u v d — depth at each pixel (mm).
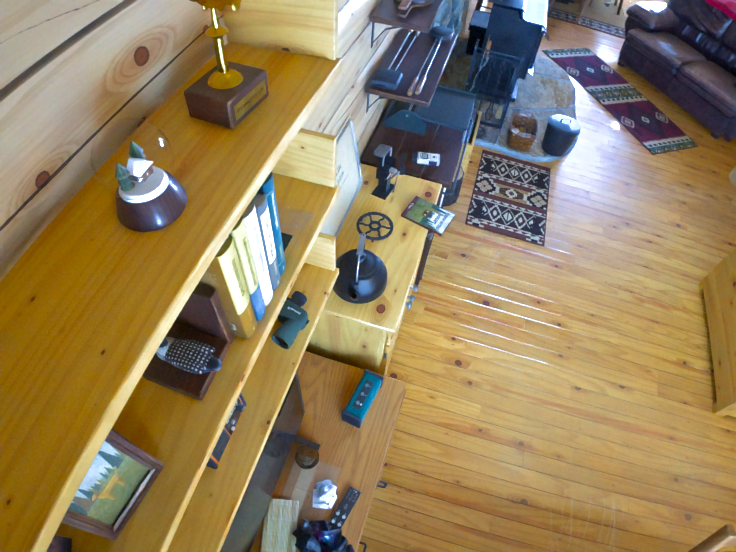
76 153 521
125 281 463
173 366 708
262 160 580
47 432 367
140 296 454
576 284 2811
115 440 529
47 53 445
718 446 2239
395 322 1580
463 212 3099
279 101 657
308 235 903
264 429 987
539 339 2569
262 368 1069
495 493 2077
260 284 746
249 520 1237
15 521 322
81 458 360
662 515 2029
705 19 3913
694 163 3682
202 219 517
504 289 2753
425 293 2701
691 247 3081
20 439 361
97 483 528
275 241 762
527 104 3853
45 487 341
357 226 1789
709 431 2288
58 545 529
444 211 1876
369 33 1656
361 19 1467
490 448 2200
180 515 611
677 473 2151
